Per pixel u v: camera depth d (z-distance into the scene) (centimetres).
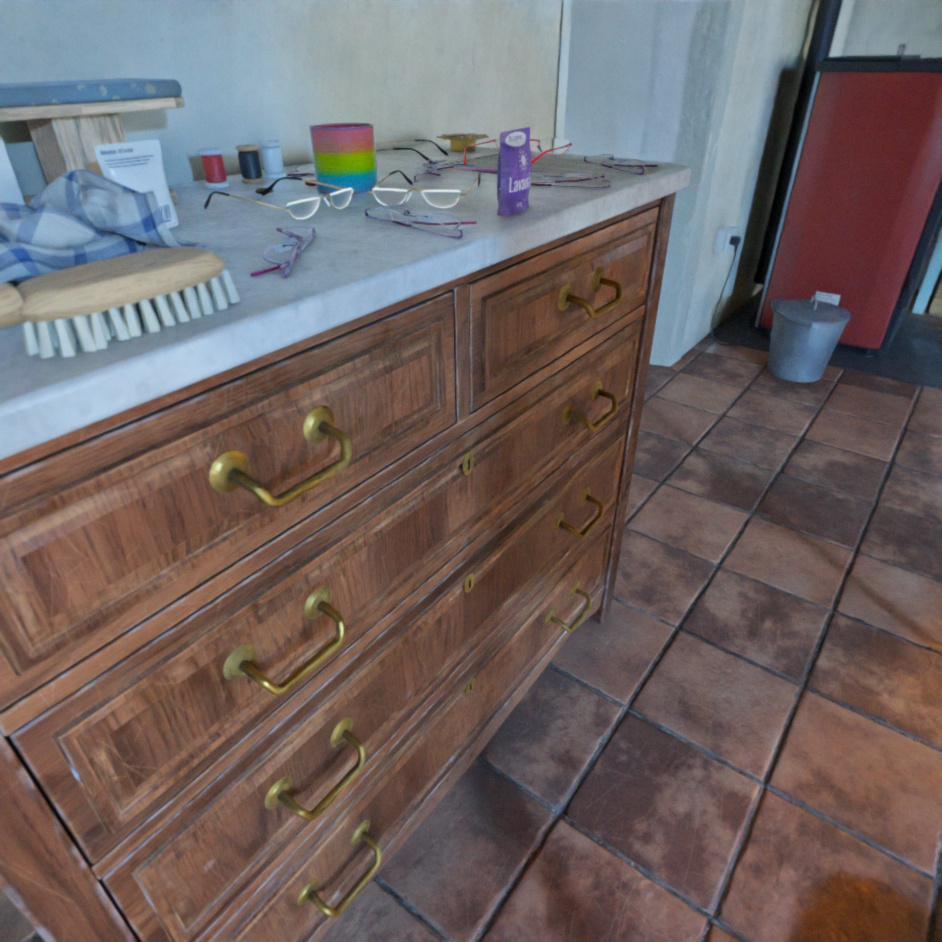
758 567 153.6
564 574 110.2
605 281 82.5
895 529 164.9
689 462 192.6
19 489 35.7
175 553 45.0
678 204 220.4
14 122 69.8
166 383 37.6
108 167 56.8
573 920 92.0
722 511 172.2
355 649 67.3
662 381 239.3
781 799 106.4
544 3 133.5
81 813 46.2
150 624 45.7
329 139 72.8
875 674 127.1
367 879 77.5
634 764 111.9
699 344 268.6
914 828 102.2
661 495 178.6
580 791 108.0
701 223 226.2
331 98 100.3
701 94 201.9
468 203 70.6
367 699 71.6
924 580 149.2
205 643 49.7
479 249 57.4
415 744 85.5
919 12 281.5
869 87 216.1
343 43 98.9
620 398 104.3
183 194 77.0
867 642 134.0
